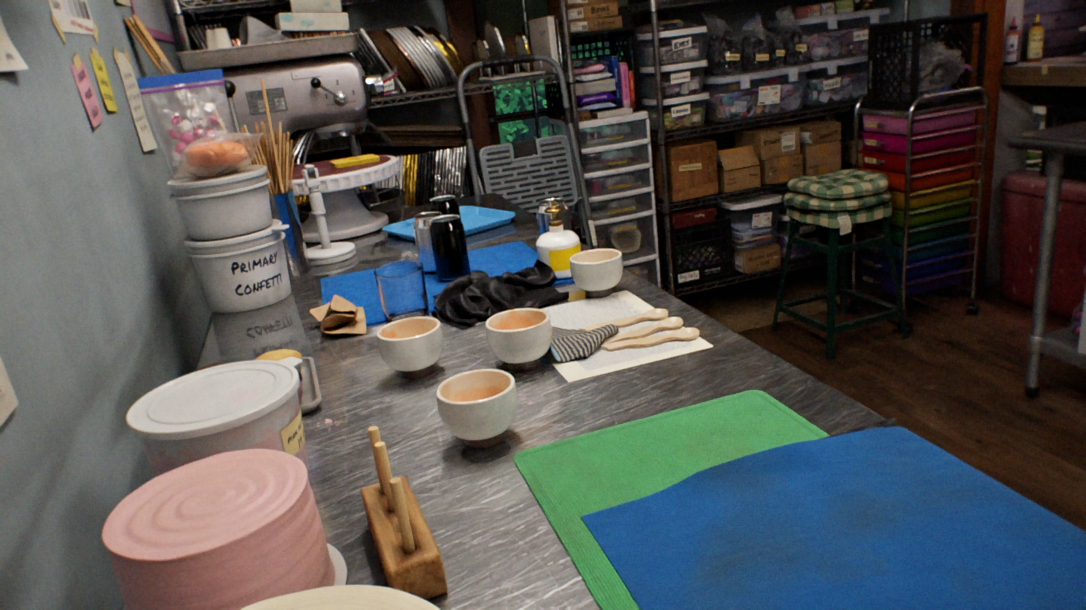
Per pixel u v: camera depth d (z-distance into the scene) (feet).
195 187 4.505
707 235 11.831
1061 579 1.850
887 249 10.218
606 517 2.296
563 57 9.990
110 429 3.412
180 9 7.955
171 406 2.578
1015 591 1.826
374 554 2.280
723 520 2.216
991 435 8.048
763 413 2.788
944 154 10.190
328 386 3.520
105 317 3.699
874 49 10.297
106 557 3.027
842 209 9.749
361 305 4.588
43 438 2.686
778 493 2.308
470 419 2.683
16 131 3.076
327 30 7.363
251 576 1.873
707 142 10.558
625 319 3.823
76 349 3.207
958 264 10.831
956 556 1.962
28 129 3.217
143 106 5.782
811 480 2.349
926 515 2.130
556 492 2.461
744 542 2.112
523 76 9.807
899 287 10.660
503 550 2.226
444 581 2.059
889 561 1.974
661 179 10.841
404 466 2.750
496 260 5.193
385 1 10.219
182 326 5.428
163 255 5.321
